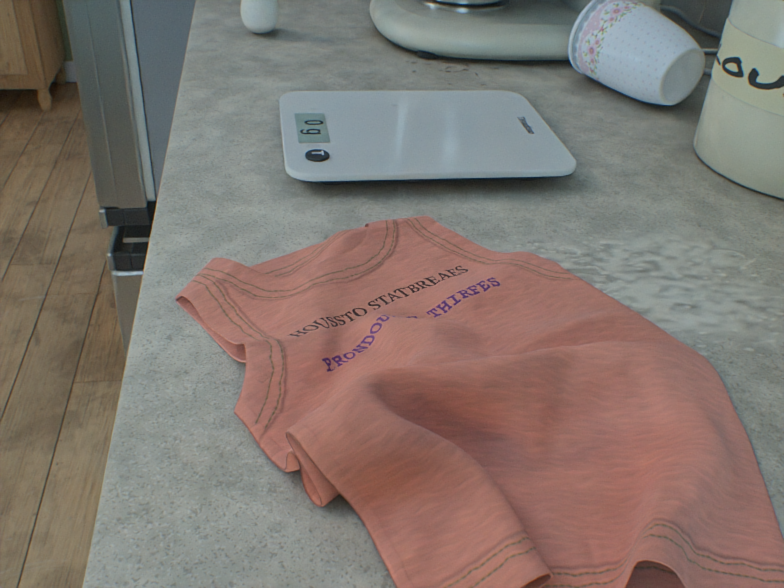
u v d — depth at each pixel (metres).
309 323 0.423
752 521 0.333
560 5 0.913
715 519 0.330
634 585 0.305
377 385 0.339
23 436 1.603
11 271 2.096
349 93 0.690
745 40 0.582
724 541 0.323
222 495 0.333
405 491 0.324
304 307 0.437
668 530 0.302
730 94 0.604
